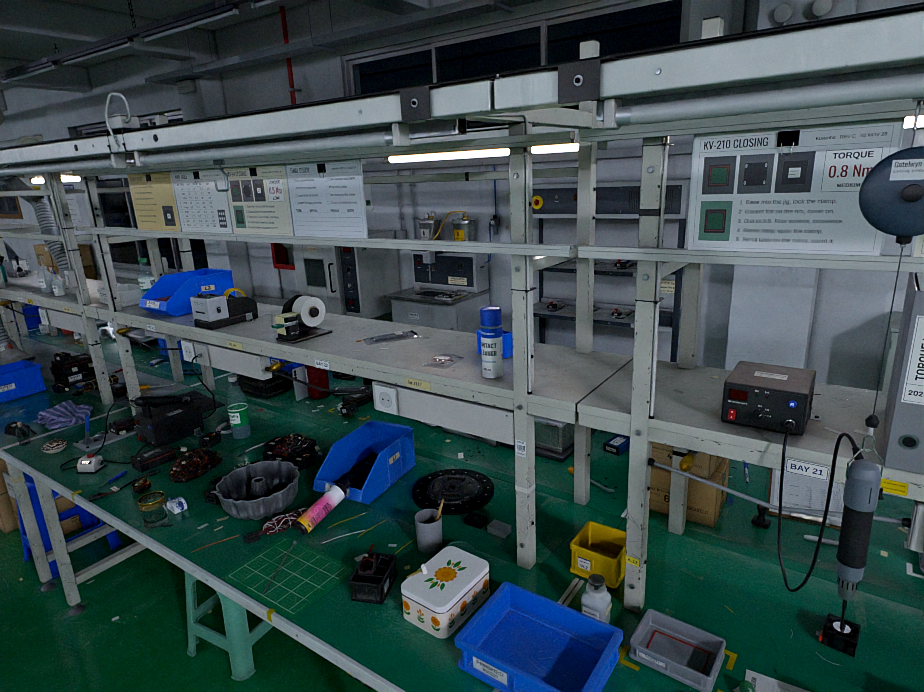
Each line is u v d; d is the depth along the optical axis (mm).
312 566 1621
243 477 2003
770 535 1674
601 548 1623
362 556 1657
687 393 1389
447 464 2161
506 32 4534
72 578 2608
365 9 5193
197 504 1969
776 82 776
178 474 2110
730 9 3632
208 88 6441
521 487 1513
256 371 2079
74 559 3028
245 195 1841
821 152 956
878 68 672
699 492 1713
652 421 1258
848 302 3667
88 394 3075
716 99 750
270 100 6187
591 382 1487
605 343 4684
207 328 2211
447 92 954
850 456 1067
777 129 982
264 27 5962
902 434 999
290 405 2796
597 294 4561
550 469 2090
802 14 3222
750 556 1592
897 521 1054
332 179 1605
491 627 1361
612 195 3900
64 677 2305
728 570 1540
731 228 1060
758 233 1037
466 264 5000
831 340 3773
